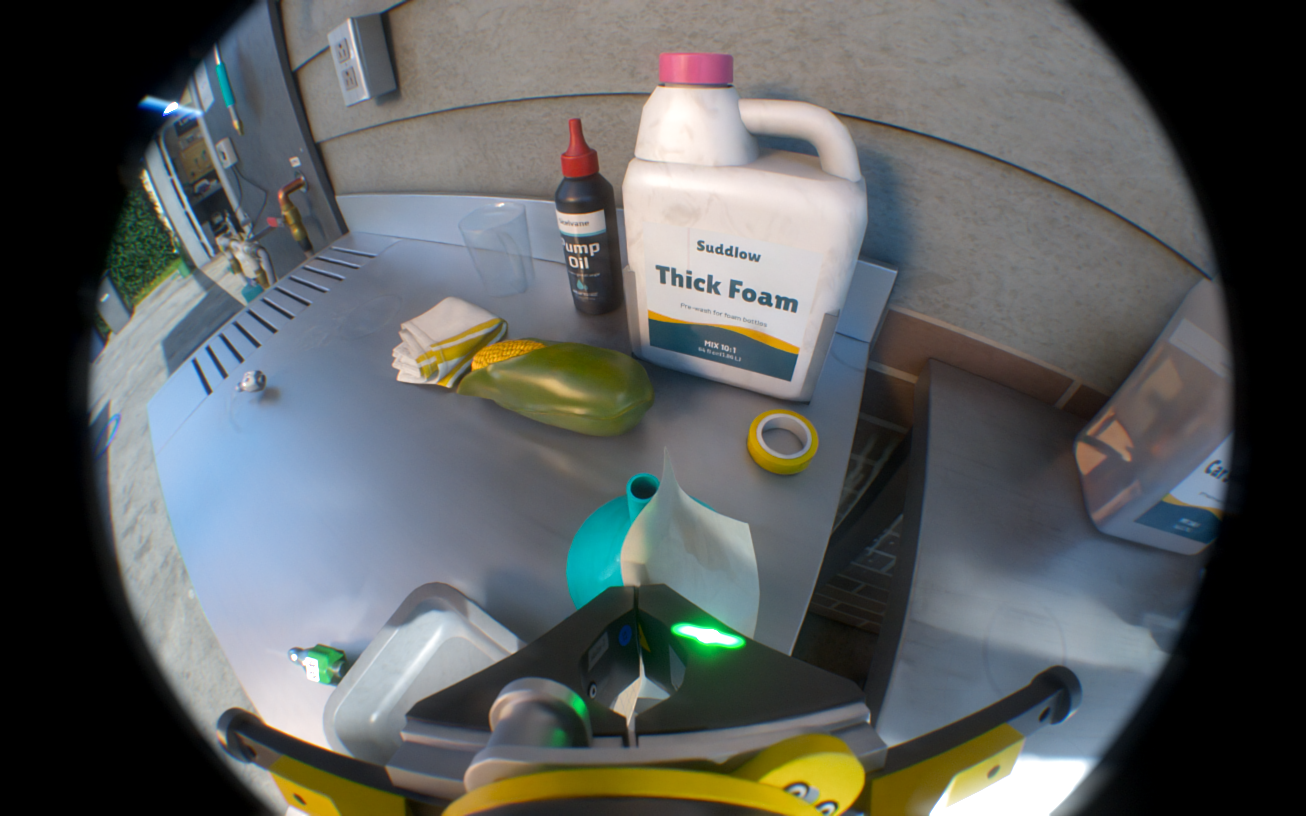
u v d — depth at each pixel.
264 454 0.277
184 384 0.356
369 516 0.243
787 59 0.225
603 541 0.199
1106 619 0.158
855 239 0.199
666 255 0.247
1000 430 0.277
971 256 0.263
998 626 0.178
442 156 0.432
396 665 0.168
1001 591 0.192
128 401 1.595
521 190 0.422
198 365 0.408
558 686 0.054
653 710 0.062
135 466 1.194
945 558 0.213
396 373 0.342
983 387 0.310
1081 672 0.141
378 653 0.158
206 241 3.321
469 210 0.455
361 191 0.551
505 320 0.358
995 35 0.144
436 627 0.190
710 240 0.228
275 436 0.292
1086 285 0.218
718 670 0.074
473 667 0.180
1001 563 0.204
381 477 0.266
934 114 0.205
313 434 0.294
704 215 0.218
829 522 0.238
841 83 0.221
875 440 0.447
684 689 0.068
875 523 0.439
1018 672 0.155
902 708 0.158
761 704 0.060
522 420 0.301
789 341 0.259
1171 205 0.129
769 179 0.196
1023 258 0.239
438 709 0.057
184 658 0.654
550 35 0.273
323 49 0.343
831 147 0.187
